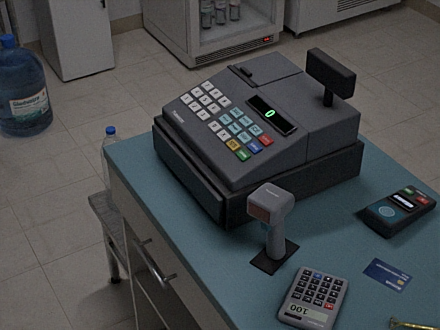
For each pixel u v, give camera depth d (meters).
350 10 3.996
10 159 3.089
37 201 2.857
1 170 3.026
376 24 4.091
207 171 1.433
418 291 1.298
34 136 3.228
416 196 1.474
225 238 1.419
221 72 1.607
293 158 1.417
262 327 1.236
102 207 2.205
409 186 1.504
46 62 3.786
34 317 2.371
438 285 1.309
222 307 1.275
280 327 1.236
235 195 1.372
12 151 3.137
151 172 1.597
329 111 1.457
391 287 1.306
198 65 3.672
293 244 1.397
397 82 3.564
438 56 3.774
